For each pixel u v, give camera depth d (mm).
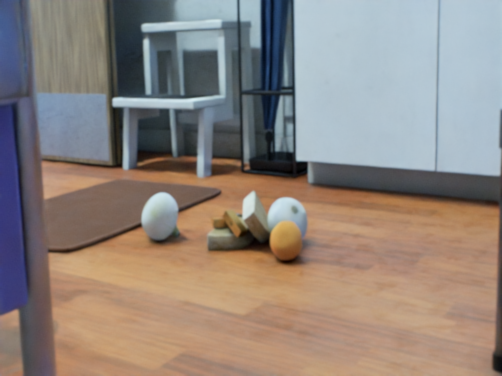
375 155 1702
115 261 1270
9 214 389
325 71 1749
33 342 416
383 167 1769
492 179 1614
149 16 2500
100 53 2208
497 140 1528
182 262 1249
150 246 1357
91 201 1726
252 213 1289
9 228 390
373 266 1188
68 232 1443
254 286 1113
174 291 1104
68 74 2311
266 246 1327
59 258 1301
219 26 2073
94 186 1912
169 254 1300
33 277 410
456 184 1665
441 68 1577
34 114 402
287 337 917
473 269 1154
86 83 2266
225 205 1675
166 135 2518
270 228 1315
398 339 898
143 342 918
